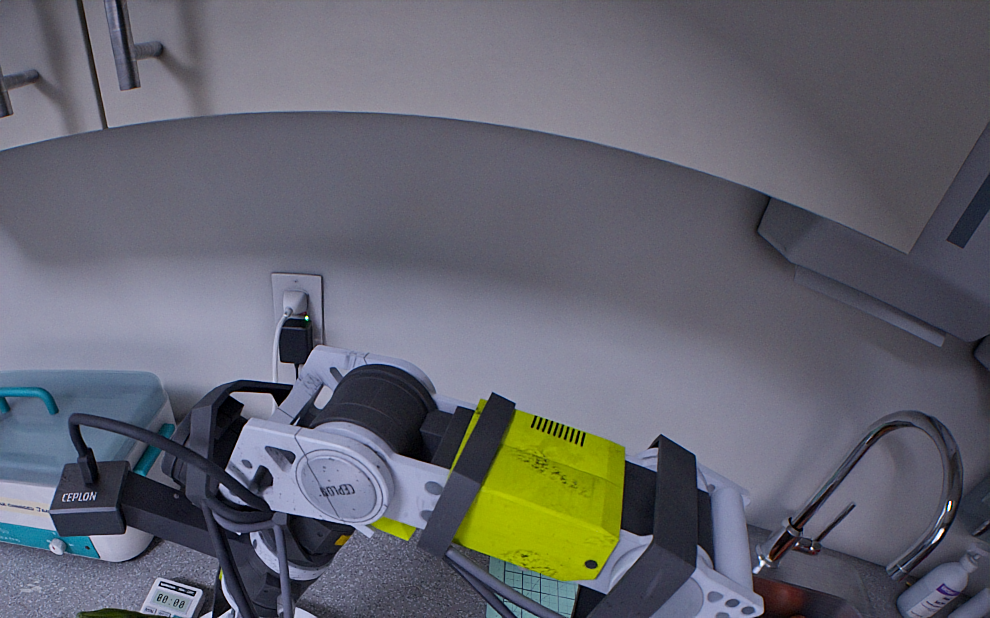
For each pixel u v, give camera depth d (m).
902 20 0.099
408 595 0.675
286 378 0.776
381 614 0.661
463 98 0.208
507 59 0.185
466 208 0.505
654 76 0.168
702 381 0.586
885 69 0.118
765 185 0.189
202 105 0.234
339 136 0.464
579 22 0.159
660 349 0.573
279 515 0.272
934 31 0.096
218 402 0.261
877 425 0.456
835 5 0.108
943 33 0.094
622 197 0.439
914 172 0.145
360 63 0.203
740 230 0.416
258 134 0.476
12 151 0.509
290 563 0.320
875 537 0.662
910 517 0.602
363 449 0.216
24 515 0.656
